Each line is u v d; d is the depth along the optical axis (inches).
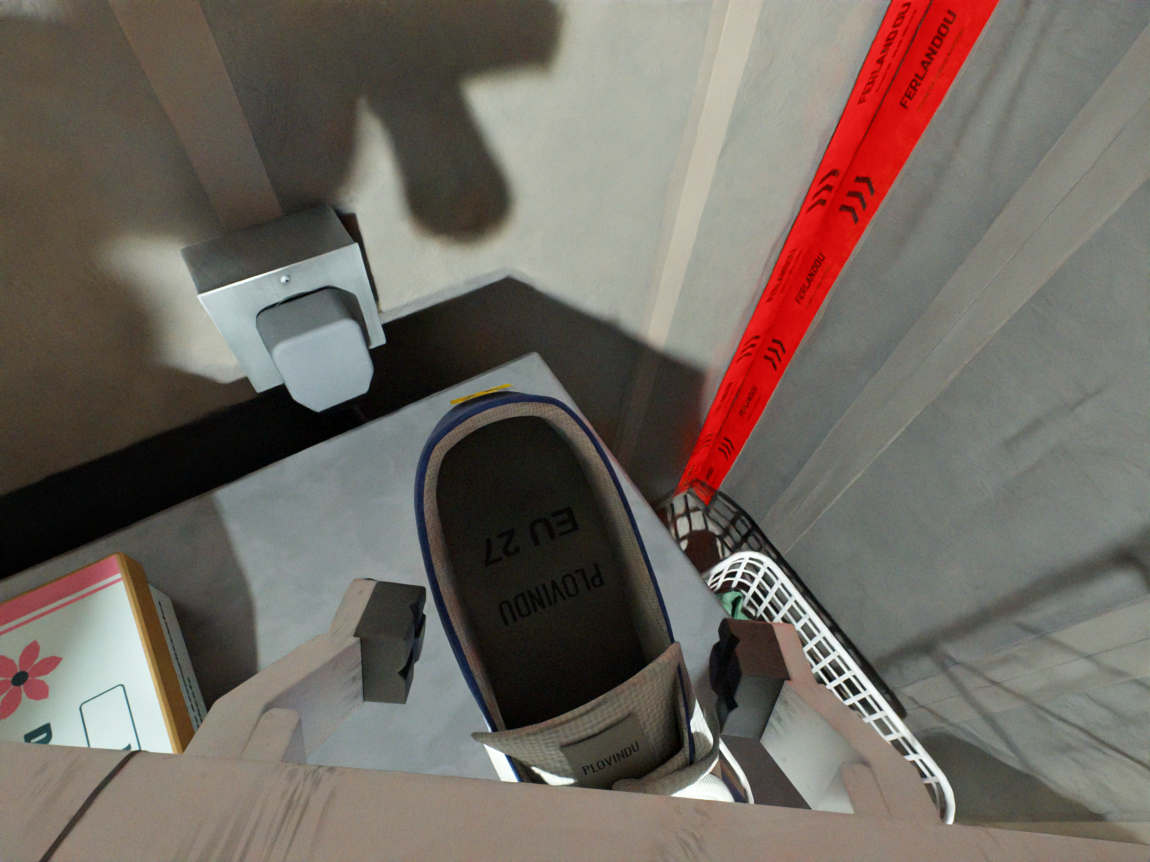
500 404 4.78
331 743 13.84
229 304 16.15
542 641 6.44
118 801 3.14
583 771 4.70
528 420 6.44
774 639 5.15
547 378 19.22
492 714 4.98
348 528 16.35
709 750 5.43
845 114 27.38
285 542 16.04
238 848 3.03
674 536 59.12
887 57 25.99
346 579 15.67
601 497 6.18
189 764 3.37
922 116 26.86
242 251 16.42
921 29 25.47
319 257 16.51
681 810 3.48
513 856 3.14
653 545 16.71
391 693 4.95
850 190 31.28
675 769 4.84
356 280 17.71
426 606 15.47
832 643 44.48
